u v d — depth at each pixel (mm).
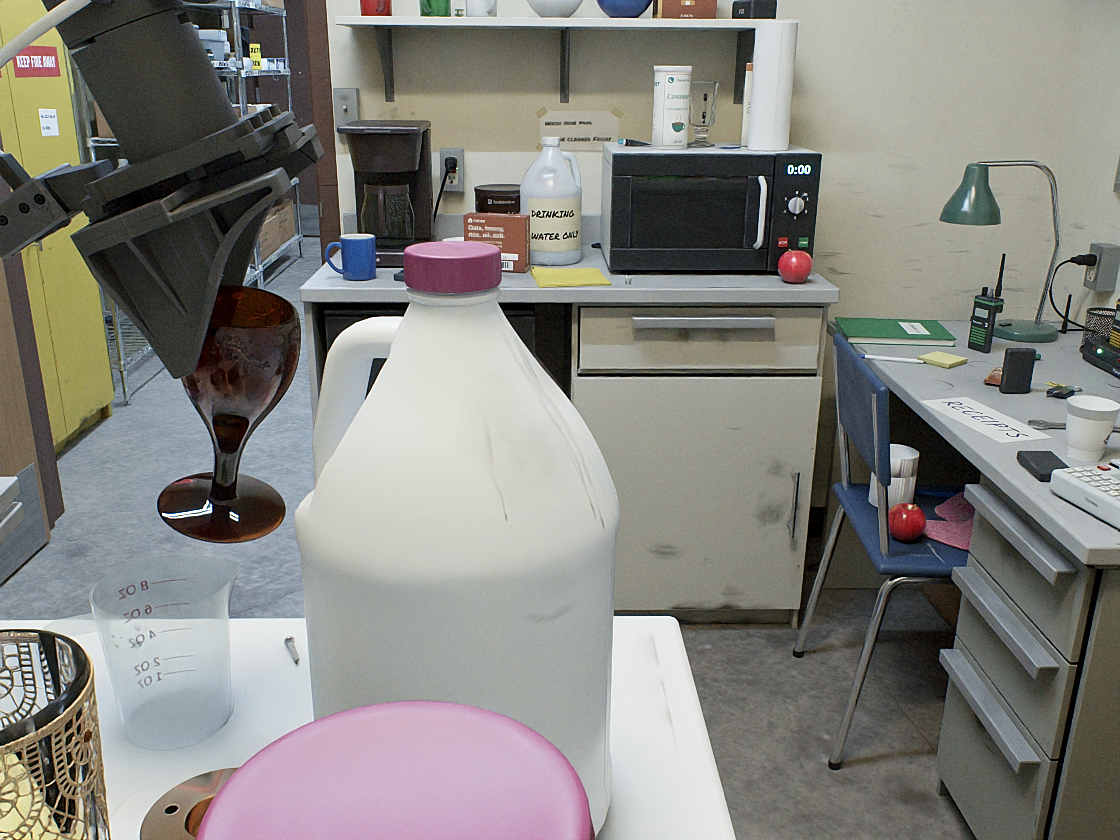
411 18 2395
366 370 486
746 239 2365
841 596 2782
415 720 127
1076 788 1552
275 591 2787
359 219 2592
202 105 479
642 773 576
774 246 2372
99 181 473
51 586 2807
